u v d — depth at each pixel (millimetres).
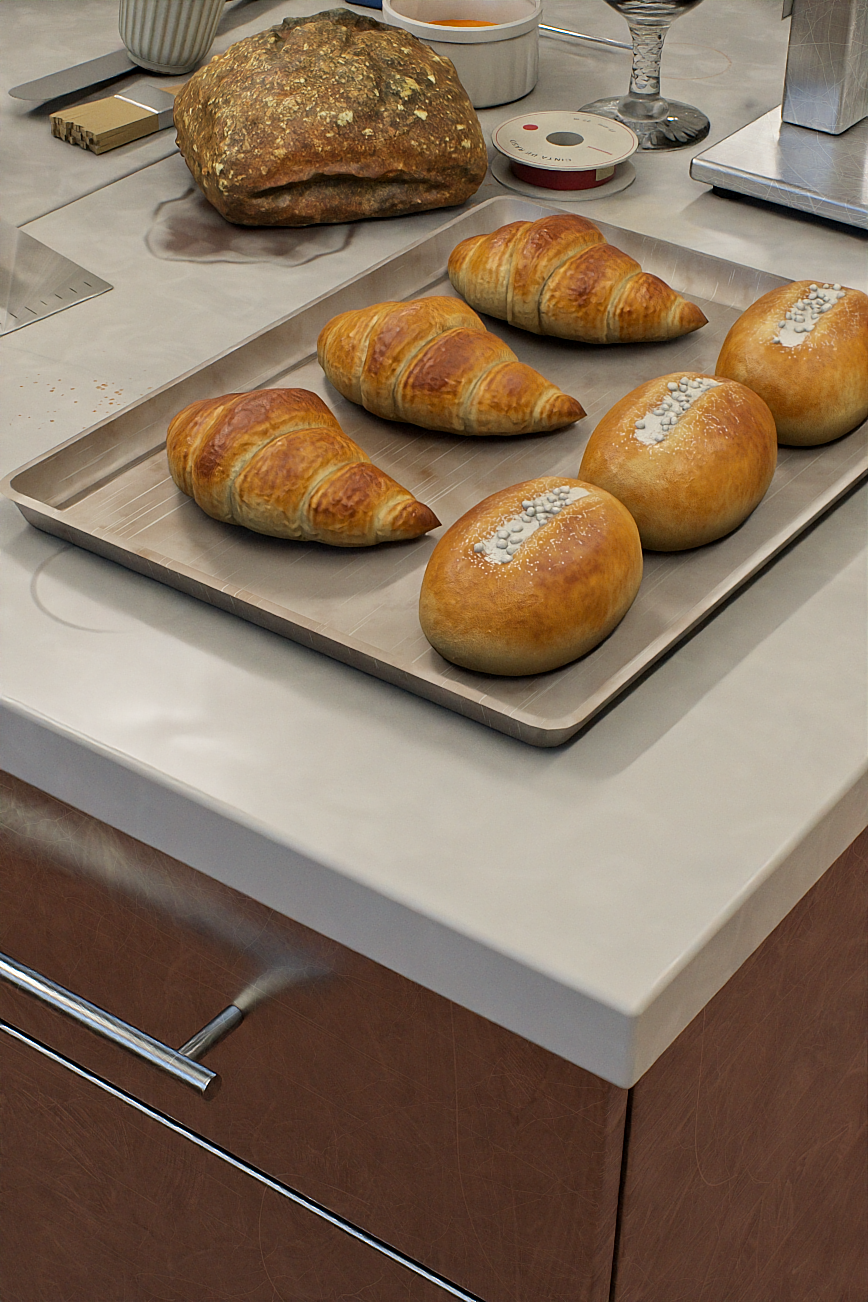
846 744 883
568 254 1132
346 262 1228
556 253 1124
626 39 1515
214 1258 1053
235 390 1101
